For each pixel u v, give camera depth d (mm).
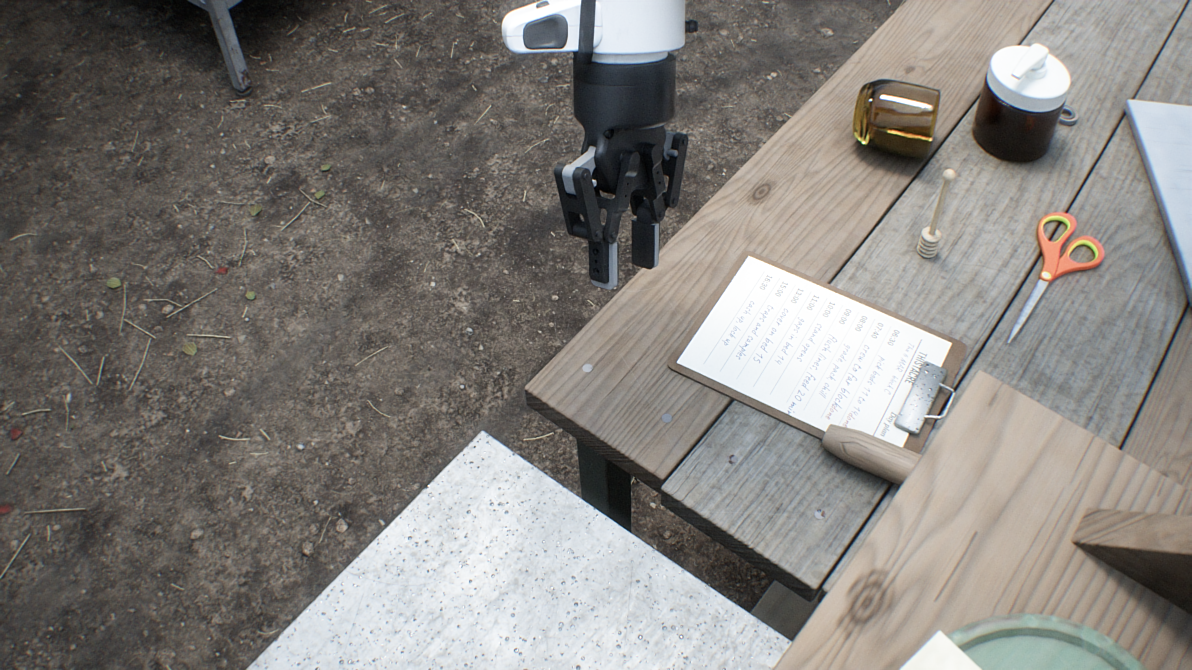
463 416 1899
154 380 1974
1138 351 949
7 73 2640
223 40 2350
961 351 955
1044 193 1082
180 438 1889
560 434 1867
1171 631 340
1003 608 351
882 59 1228
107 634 1650
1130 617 344
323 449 1865
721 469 894
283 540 1755
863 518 859
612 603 771
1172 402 911
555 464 1830
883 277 1018
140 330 2053
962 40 1249
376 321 2040
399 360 1981
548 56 2530
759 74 2459
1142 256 1022
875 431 905
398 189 2267
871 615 353
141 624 1662
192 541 1758
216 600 1688
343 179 2294
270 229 2210
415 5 2692
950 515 375
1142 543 342
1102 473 381
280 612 1674
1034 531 368
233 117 2449
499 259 2127
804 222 1066
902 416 906
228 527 1773
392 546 806
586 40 706
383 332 2023
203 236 2207
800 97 2398
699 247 1050
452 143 2350
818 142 1139
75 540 1762
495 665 744
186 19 2727
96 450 1879
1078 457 386
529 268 2108
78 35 2724
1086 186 1087
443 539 809
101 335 2048
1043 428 395
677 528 1744
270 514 1787
